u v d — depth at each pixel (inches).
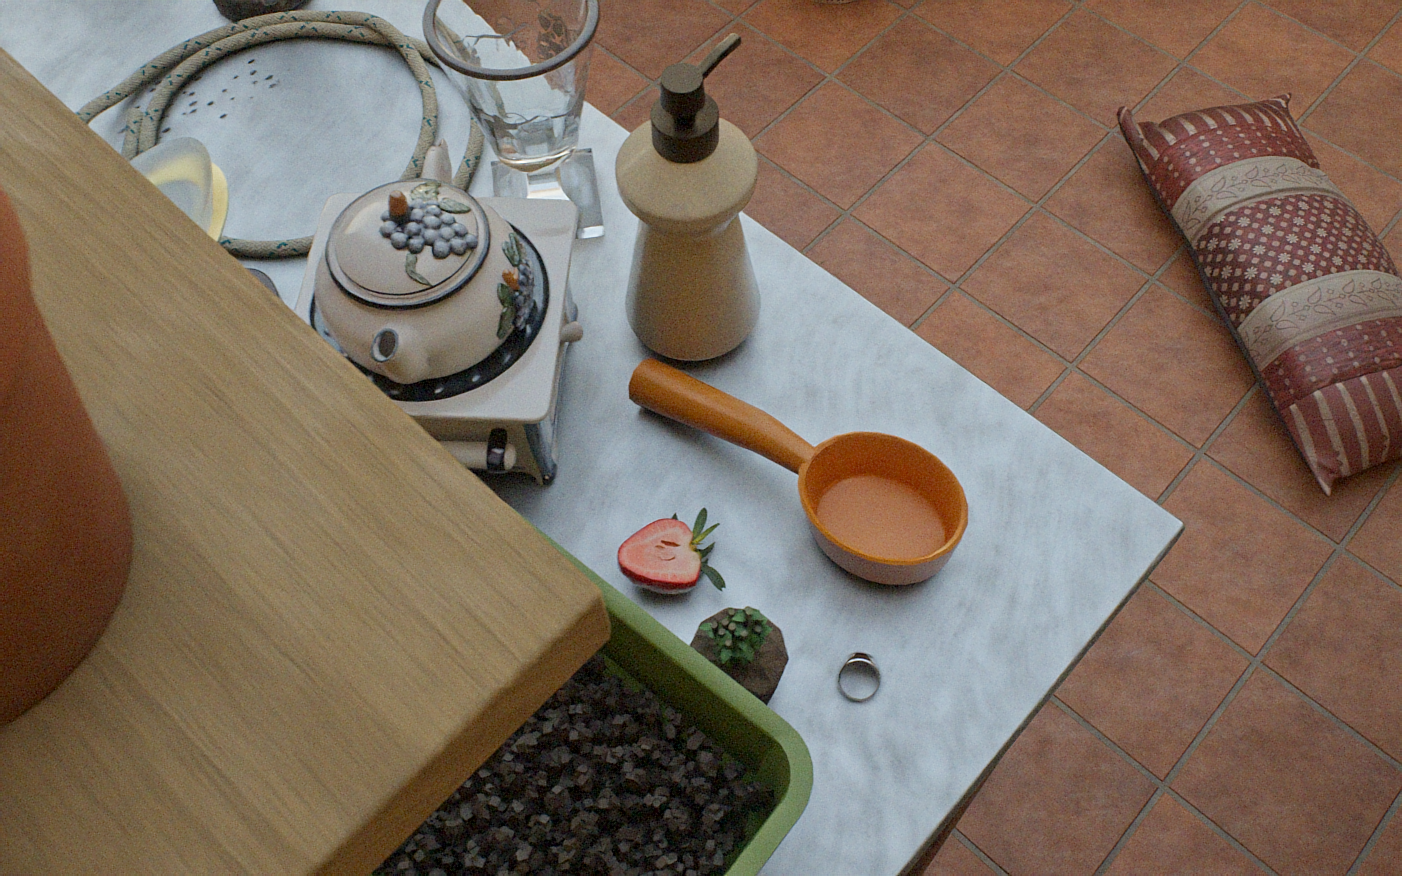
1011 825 53.62
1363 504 61.04
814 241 70.29
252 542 8.46
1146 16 78.86
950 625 23.04
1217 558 59.76
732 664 20.67
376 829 7.66
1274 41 77.46
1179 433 63.31
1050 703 56.32
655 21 79.66
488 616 8.15
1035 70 76.65
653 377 24.74
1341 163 72.26
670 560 22.96
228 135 29.79
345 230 21.42
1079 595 23.28
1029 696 22.32
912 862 21.00
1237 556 59.79
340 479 8.70
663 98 20.94
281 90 30.52
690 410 24.23
